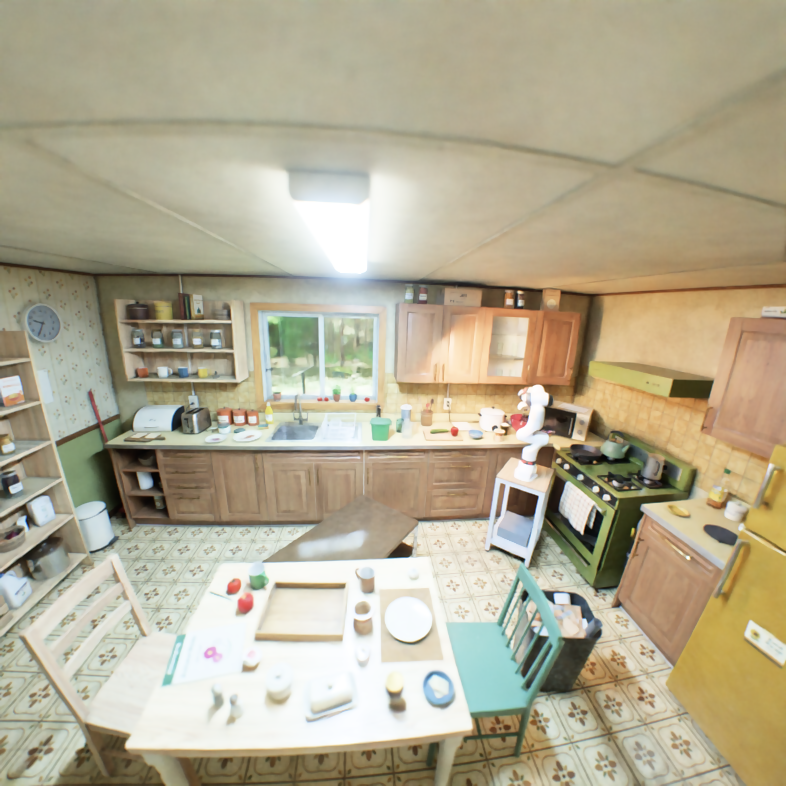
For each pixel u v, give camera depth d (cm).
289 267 220.3
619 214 82.3
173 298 267.6
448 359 278.7
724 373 160.3
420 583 143.4
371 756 126.7
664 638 164.9
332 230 93.4
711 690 127.3
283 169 66.0
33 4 24.9
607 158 54.1
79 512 223.5
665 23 26.2
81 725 97.7
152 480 270.7
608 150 51.3
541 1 25.9
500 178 66.8
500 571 240.6
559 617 151.3
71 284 229.7
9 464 181.8
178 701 88.6
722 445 186.1
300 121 48.1
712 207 69.3
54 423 218.3
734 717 116.2
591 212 83.1
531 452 239.6
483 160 59.3
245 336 282.9
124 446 236.7
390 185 73.9
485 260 166.6
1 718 120.7
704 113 38.1
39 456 191.0
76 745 116.4
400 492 280.6
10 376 167.1
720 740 120.1
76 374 238.6
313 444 257.3
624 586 197.6
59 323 217.4
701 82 32.9
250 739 81.4
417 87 39.7
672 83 33.9
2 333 168.0
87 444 250.1
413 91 40.5
